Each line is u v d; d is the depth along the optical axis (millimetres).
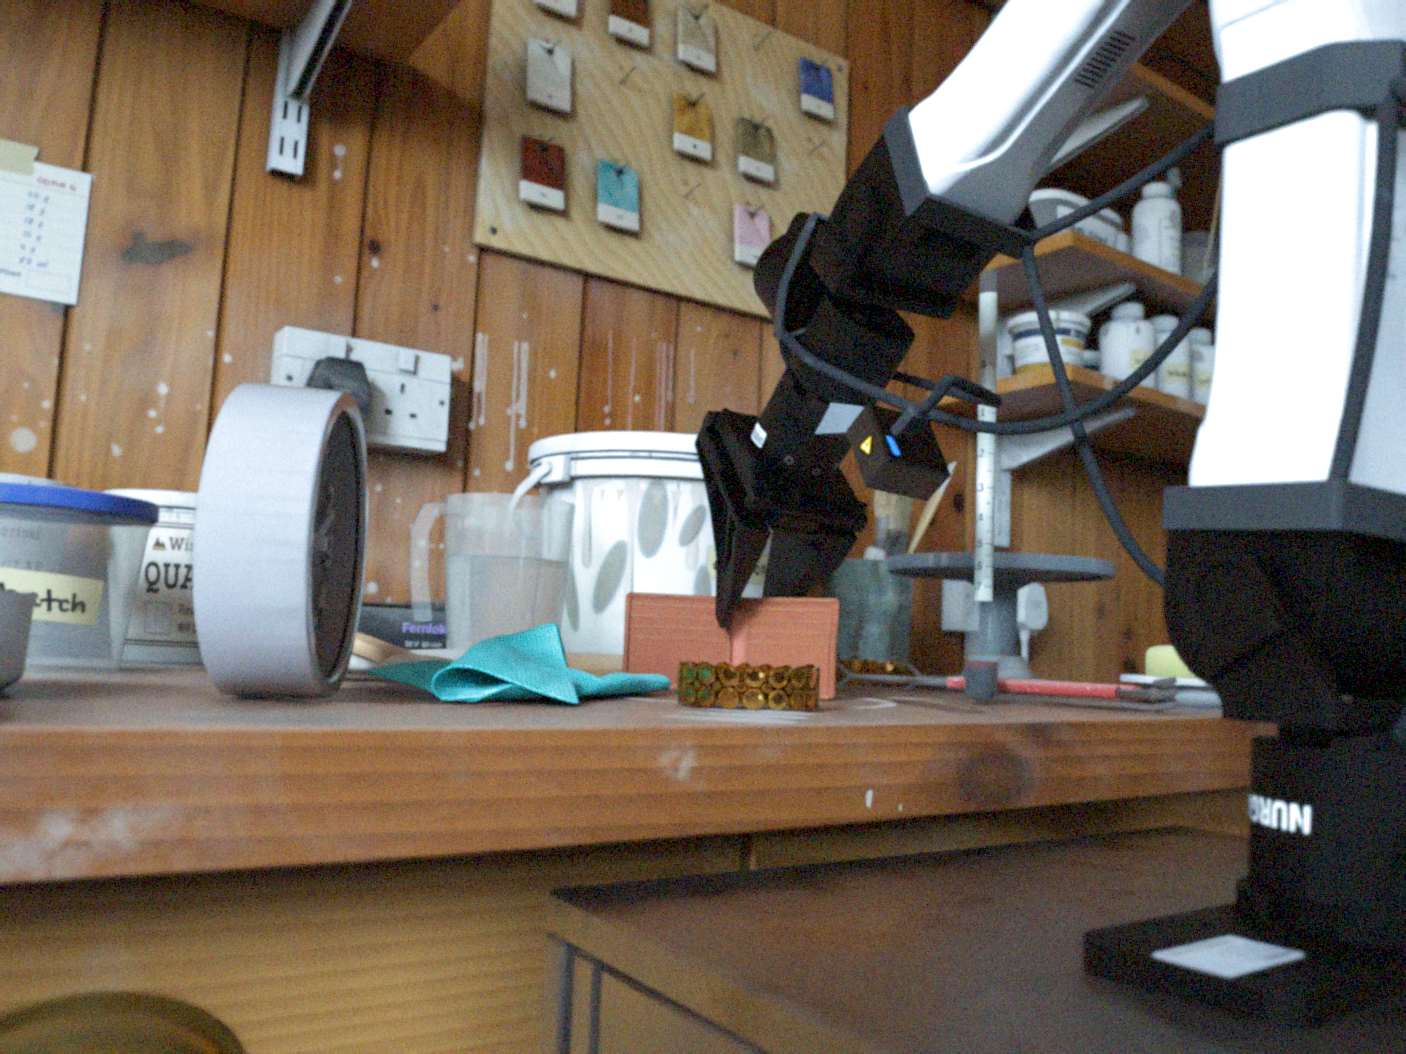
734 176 1212
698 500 864
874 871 464
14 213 818
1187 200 1608
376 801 361
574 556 882
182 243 891
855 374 622
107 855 314
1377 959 308
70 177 842
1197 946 318
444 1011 406
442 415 980
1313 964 302
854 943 350
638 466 853
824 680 662
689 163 1178
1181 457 1617
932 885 441
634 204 1119
